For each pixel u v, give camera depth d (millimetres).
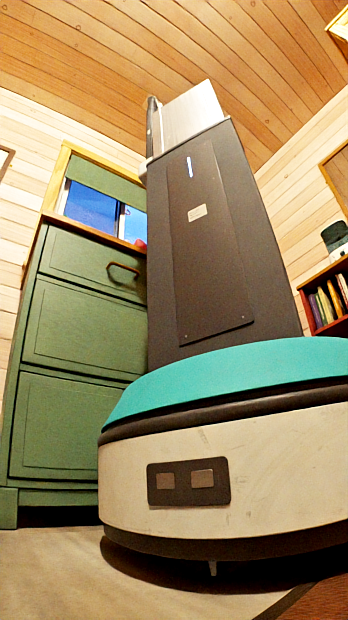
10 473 539
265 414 269
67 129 1826
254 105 1906
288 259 1973
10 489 528
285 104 1895
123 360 839
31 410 624
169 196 687
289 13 1319
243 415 272
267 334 432
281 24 1386
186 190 660
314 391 267
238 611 187
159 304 575
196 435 283
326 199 1761
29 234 1330
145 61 1606
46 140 1654
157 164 782
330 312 1360
